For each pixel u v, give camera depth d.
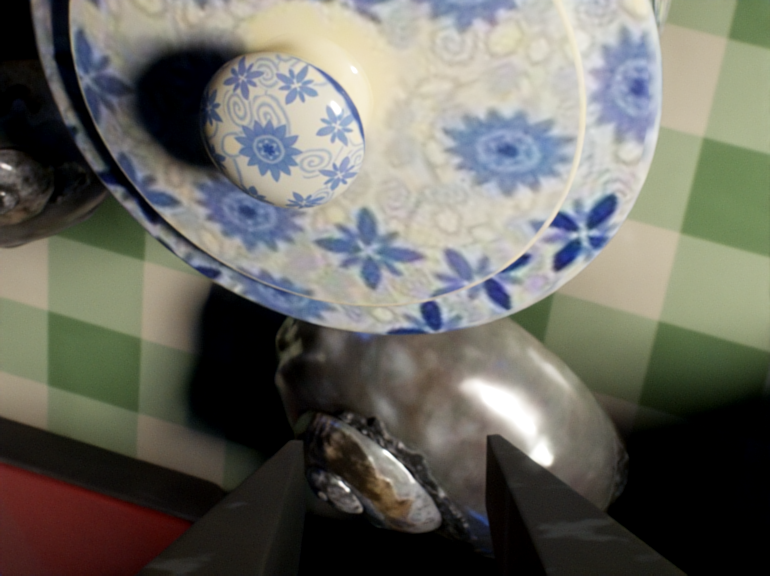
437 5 0.317
